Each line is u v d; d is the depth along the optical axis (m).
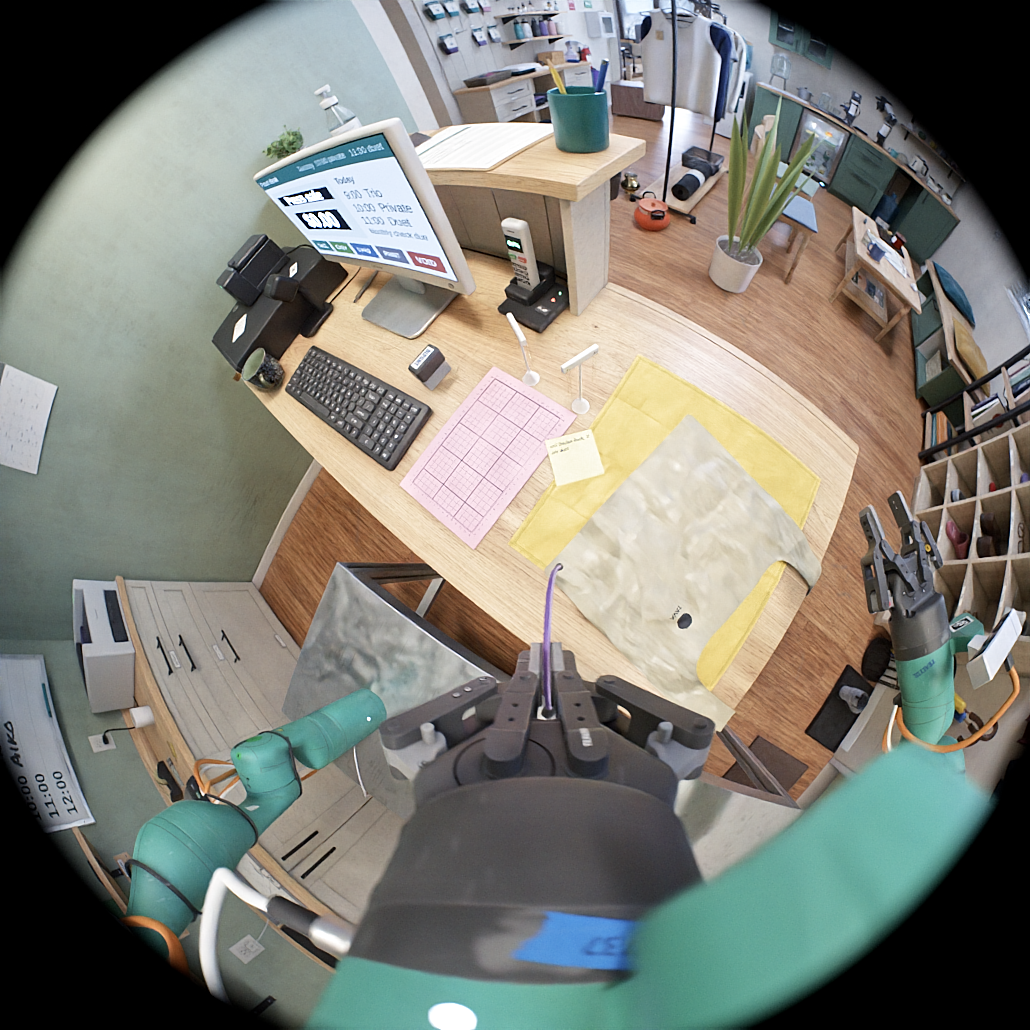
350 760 0.557
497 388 0.536
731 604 0.408
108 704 0.422
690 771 0.082
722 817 0.385
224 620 1.078
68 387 0.283
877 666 0.801
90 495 0.484
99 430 0.453
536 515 0.492
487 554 0.500
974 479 0.453
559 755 0.087
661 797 0.062
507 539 0.497
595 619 0.437
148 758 0.461
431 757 0.093
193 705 0.634
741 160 0.546
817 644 0.932
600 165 0.257
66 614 0.413
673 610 0.423
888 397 0.946
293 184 0.286
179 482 0.848
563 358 0.524
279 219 0.614
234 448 1.025
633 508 0.455
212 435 0.902
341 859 0.537
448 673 0.546
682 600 0.427
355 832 0.663
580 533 0.471
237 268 0.520
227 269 0.534
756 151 0.570
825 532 0.388
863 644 0.857
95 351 0.330
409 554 1.350
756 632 0.396
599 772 0.075
